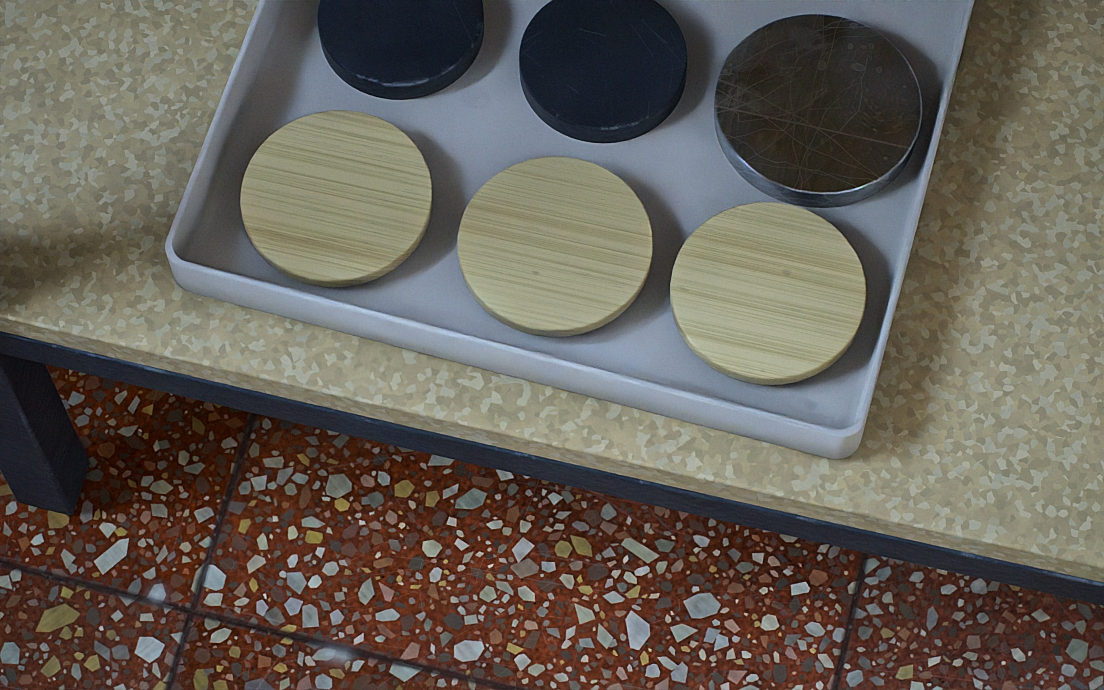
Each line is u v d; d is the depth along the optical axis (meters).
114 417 1.367
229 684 1.310
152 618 1.324
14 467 1.291
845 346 1.097
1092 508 1.087
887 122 1.140
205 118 1.164
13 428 1.239
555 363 1.084
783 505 1.100
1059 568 1.090
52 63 1.176
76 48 1.179
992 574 1.111
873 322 1.118
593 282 1.109
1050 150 1.153
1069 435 1.100
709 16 1.178
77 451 1.321
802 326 1.100
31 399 1.227
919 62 1.167
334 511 1.346
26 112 1.166
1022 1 1.183
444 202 1.143
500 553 1.336
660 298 1.124
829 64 1.151
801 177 1.130
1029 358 1.114
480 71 1.168
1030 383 1.110
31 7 1.188
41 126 1.163
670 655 1.314
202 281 1.111
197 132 1.161
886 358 1.115
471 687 1.309
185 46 1.178
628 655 1.314
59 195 1.150
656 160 1.149
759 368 1.093
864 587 1.327
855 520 1.096
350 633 1.320
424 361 1.117
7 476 1.307
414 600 1.327
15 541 1.341
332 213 1.123
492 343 1.087
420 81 1.150
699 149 1.151
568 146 1.153
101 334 1.123
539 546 1.337
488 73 1.167
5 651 1.318
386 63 1.154
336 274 1.112
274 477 1.354
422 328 1.091
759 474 1.095
